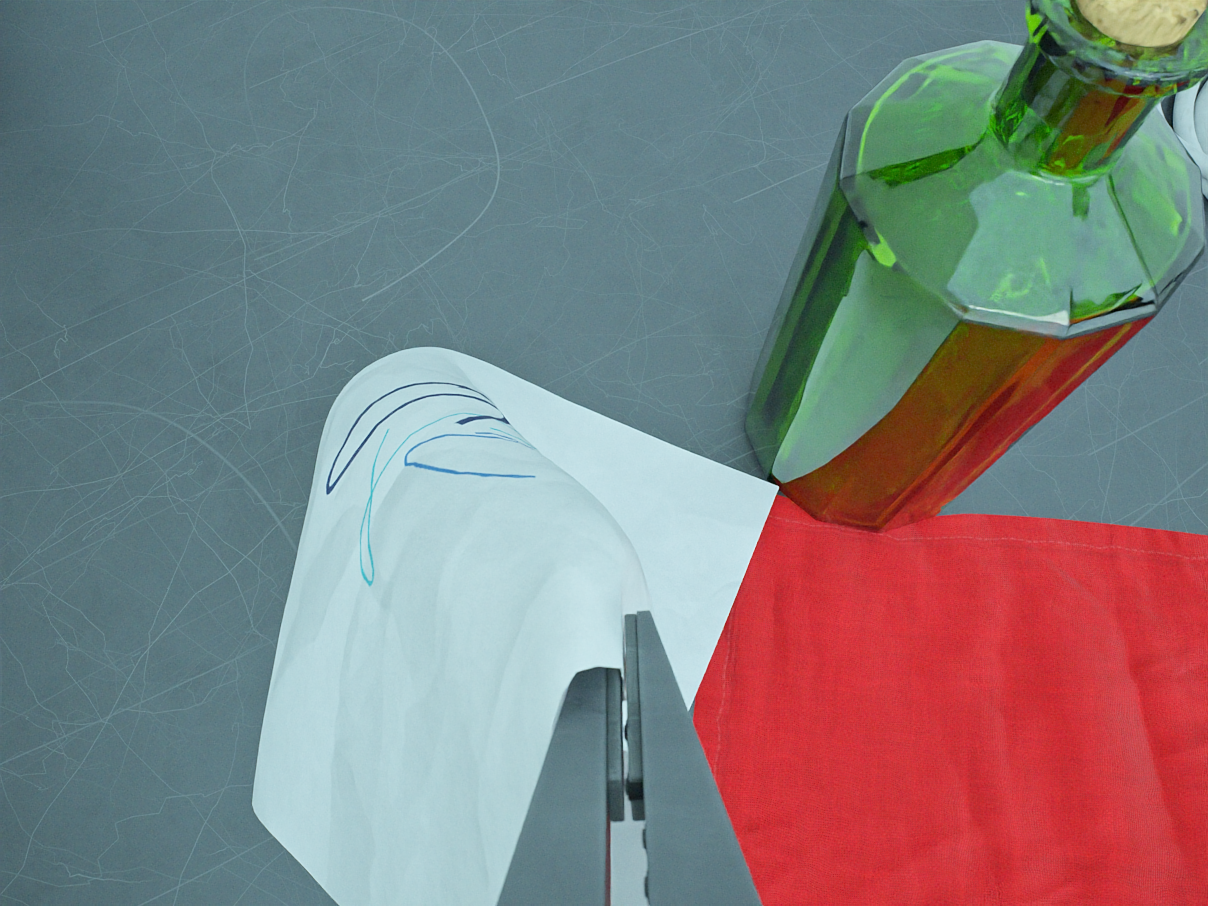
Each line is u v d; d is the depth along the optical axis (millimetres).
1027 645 308
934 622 311
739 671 305
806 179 385
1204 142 384
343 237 373
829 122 397
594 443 337
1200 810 288
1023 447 338
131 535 324
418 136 393
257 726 299
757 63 410
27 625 312
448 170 386
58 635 310
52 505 328
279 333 356
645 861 195
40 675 305
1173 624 311
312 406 344
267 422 341
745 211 378
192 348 353
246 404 344
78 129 395
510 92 403
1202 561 320
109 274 366
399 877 189
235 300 362
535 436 329
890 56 411
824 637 309
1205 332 357
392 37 416
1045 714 300
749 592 315
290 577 318
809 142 392
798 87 404
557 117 398
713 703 301
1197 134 388
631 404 344
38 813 288
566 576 139
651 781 114
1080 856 283
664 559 320
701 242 372
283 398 345
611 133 394
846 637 309
